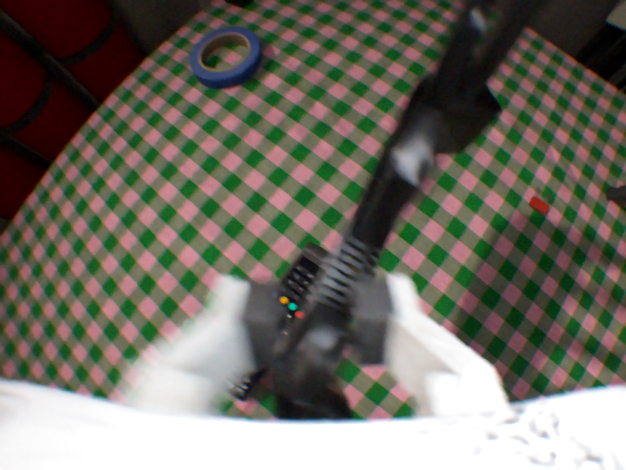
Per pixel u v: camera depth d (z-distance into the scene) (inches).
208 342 2.74
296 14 20.43
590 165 16.79
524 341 14.89
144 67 20.28
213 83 18.68
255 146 18.17
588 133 17.29
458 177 17.09
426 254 16.27
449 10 19.99
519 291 15.50
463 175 17.10
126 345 16.05
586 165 16.81
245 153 18.11
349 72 18.98
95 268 17.14
